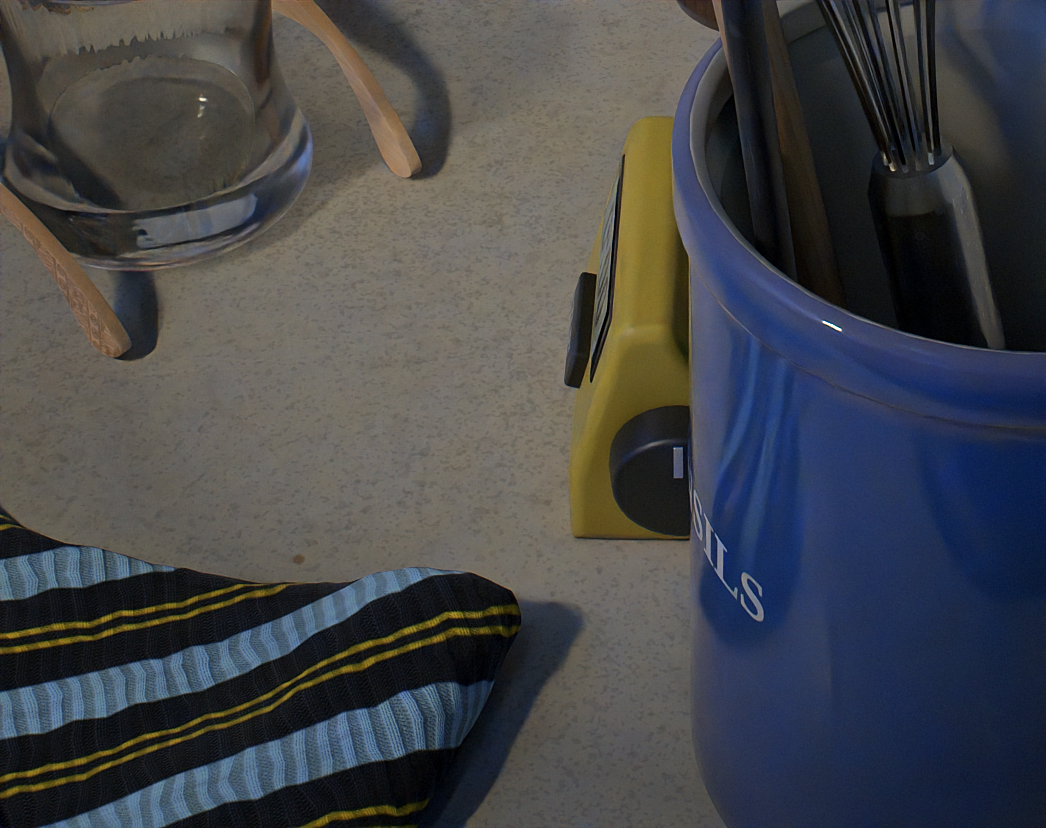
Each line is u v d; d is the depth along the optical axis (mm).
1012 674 465
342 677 543
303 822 515
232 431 629
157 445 624
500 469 622
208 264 680
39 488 611
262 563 594
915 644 463
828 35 513
